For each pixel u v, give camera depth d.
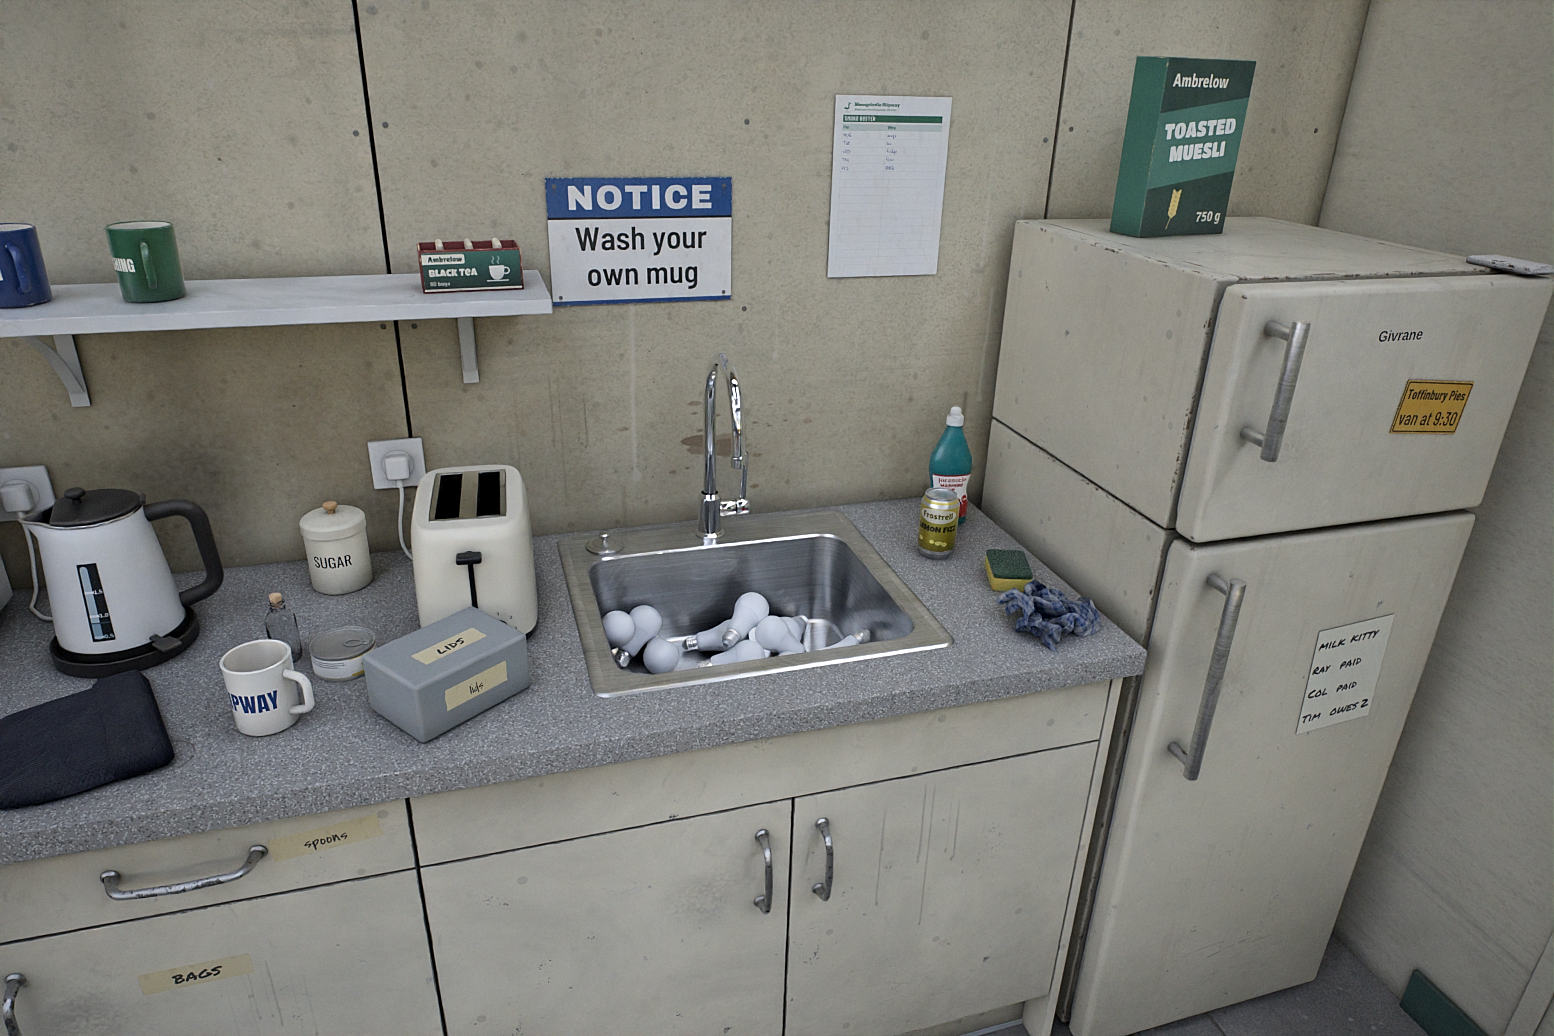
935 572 1.700
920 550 1.750
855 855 1.530
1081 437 1.653
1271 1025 1.954
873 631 1.694
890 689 1.376
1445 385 1.436
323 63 1.403
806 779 1.438
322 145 1.443
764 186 1.659
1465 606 1.794
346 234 1.500
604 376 1.708
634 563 1.729
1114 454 1.572
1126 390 1.527
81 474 1.522
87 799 1.128
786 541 1.804
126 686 1.279
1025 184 1.798
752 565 1.800
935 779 1.516
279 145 1.427
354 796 1.182
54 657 1.348
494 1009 1.437
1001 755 1.538
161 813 1.117
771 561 1.809
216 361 1.516
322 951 1.306
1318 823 1.782
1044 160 1.790
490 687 1.295
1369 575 1.555
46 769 1.139
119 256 1.291
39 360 1.444
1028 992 1.805
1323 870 1.848
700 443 1.811
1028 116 1.748
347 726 1.265
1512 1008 1.779
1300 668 1.595
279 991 1.311
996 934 1.710
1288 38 1.837
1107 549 1.615
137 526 1.341
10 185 1.350
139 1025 1.268
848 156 1.678
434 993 1.391
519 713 1.301
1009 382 1.857
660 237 1.639
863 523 1.874
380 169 1.478
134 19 1.318
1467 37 1.684
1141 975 1.807
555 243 1.593
